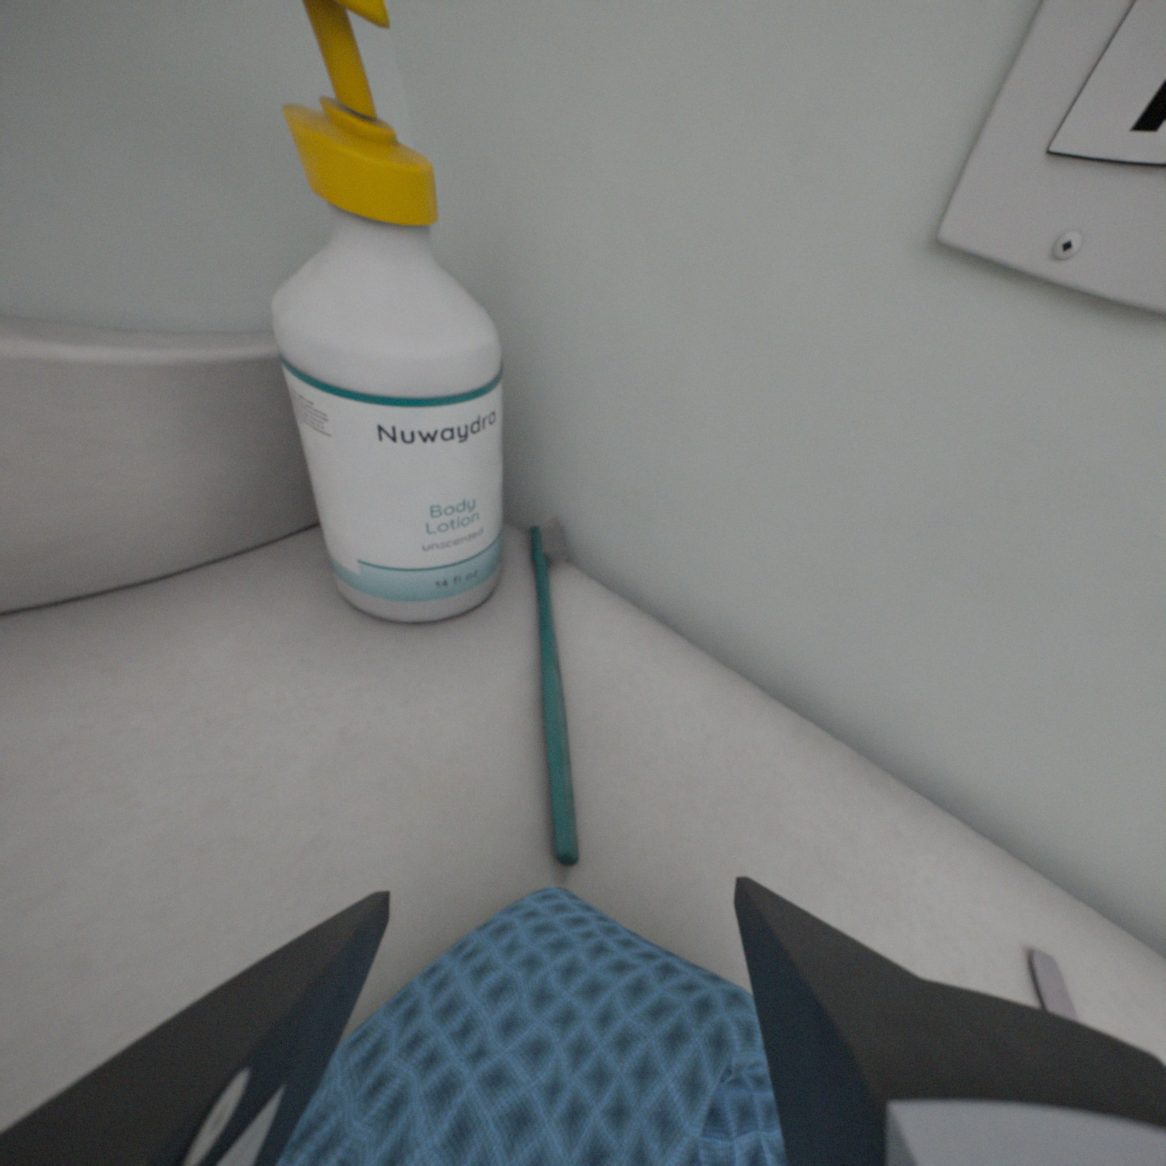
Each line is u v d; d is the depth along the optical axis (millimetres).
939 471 216
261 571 279
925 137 175
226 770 212
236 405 249
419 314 200
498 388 234
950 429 207
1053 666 226
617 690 274
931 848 251
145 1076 74
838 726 300
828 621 273
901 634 255
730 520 276
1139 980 233
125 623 247
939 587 236
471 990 148
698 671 294
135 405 229
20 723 216
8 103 214
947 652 247
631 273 246
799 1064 85
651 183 224
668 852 225
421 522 238
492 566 284
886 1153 64
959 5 165
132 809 200
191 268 241
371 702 242
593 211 242
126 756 211
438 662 264
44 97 216
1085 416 184
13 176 217
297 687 240
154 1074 74
